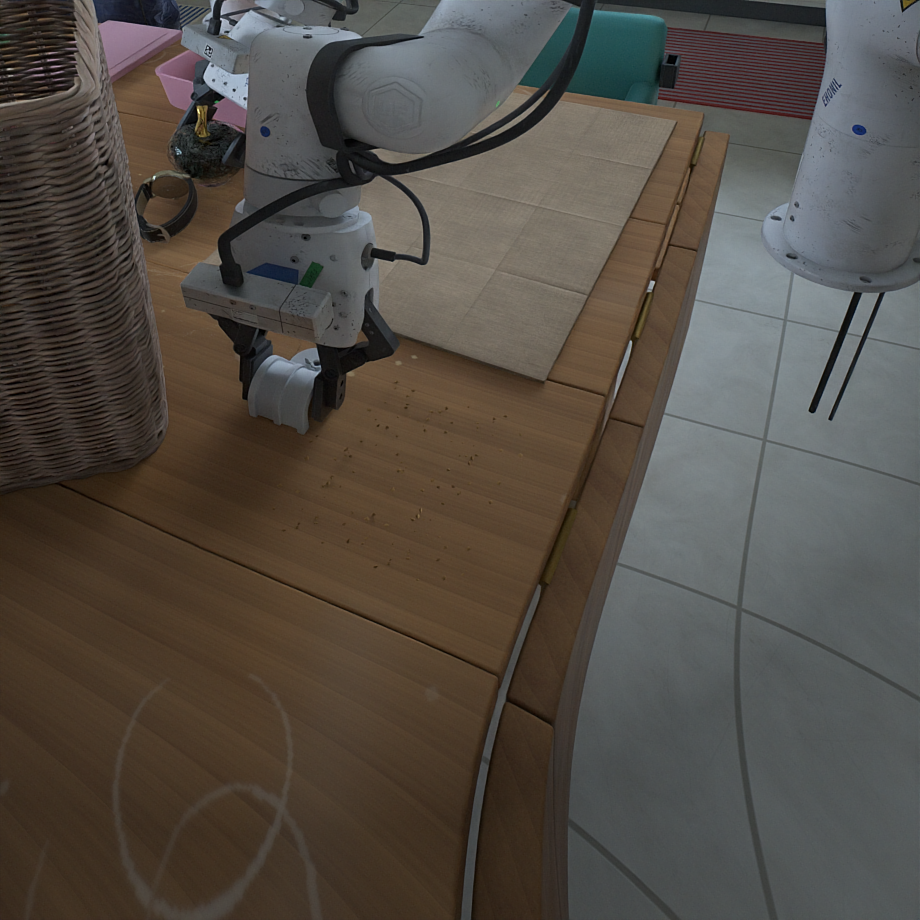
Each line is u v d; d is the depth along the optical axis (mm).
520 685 468
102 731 445
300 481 577
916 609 1098
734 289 1636
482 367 653
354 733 434
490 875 414
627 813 950
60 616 502
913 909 929
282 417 614
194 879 401
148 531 551
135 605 505
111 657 477
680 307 723
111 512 566
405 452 591
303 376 617
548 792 447
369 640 475
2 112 410
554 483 557
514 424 603
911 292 1576
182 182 863
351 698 448
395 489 565
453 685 450
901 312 1534
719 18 2697
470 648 466
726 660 1052
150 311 621
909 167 628
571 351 659
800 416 1358
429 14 2916
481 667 458
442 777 418
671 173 854
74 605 507
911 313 1529
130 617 498
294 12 825
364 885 395
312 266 569
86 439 565
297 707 447
